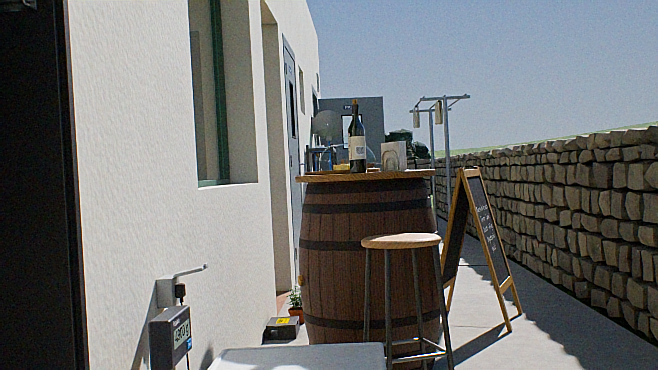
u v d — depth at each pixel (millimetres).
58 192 1386
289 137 5914
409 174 2973
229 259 3049
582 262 4568
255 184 3911
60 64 1394
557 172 5094
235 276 3169
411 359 2505
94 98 1577
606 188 4116
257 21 4341
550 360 3246
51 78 1382
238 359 2337
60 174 1385
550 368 3122
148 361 1865
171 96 2232
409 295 2963
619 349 3374
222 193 2970
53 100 1383
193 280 2394
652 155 3454
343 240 2958
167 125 2168
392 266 2935
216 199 2841
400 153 2972
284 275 5543
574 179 4732
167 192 2129
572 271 4864
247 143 4026
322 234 3019
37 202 1389
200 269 1959
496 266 3985
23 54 1384
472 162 8990
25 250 1392
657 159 3497
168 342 1633
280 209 5534
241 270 3330
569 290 5158
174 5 2331
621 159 3932
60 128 1384
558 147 5057
